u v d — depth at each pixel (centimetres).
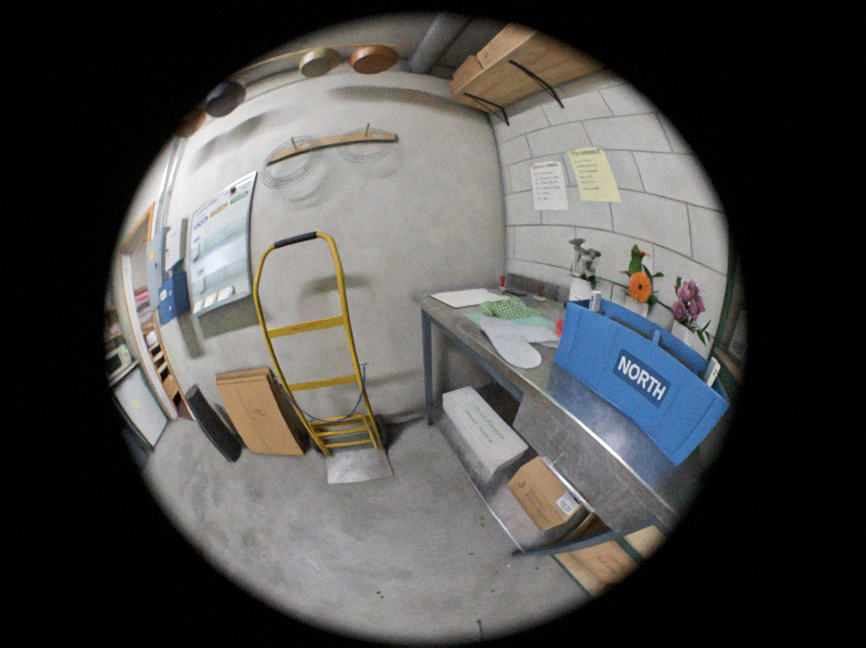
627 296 32.2
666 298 20.9
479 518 54.7
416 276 91.1
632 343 15.8
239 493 32.7
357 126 48.6
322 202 63.1
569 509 25.3
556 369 31.7
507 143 65.0
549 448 25.5
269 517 31.1
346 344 91.0
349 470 82.7
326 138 45.6
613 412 17.8
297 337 80.6
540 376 30.6
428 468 88.0
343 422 84.0
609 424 16.1
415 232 83.0
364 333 92.3
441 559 32.4
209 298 49.4
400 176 69.7
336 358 91.5
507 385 40.9
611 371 20.0
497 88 25.1
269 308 70.5
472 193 83.4
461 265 96.7
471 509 60.8
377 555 33.0
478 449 74.6
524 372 32.3
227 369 66.9
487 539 41.0
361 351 95.0
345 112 39.9
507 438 72.9
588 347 25.0
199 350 52.8
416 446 103.0
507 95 29.6
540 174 58.9
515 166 70.5
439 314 63.4
